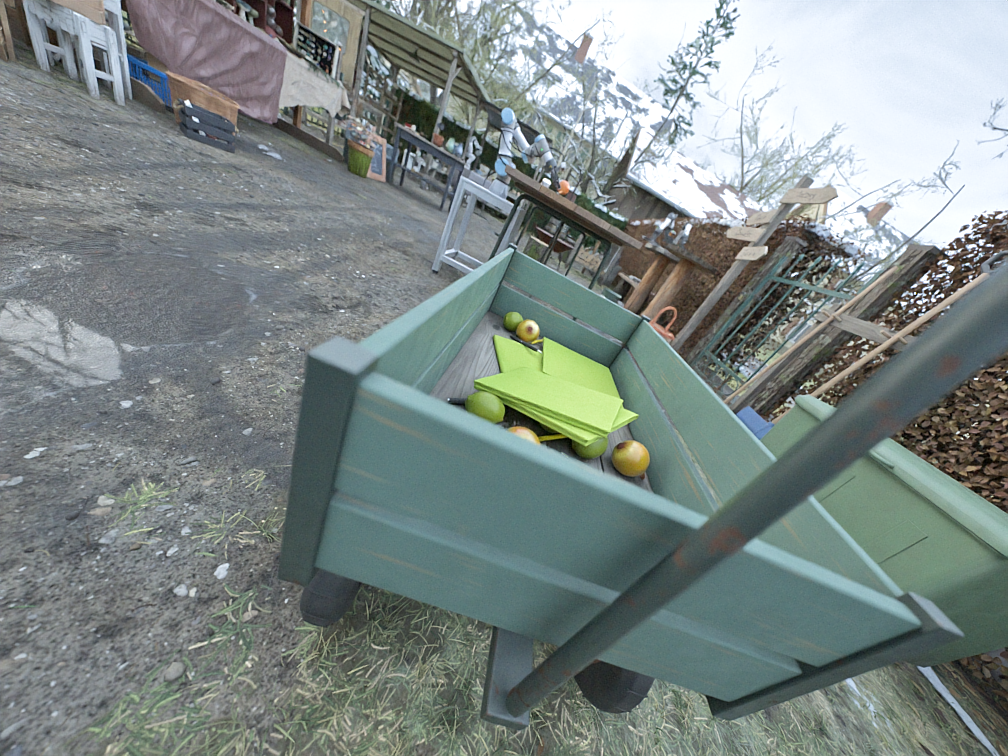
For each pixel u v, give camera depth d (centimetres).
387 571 27.1
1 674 34.0
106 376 63.8
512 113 175.5
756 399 246.5
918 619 25.4
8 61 174.8
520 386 59.6
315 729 40.5
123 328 74.3
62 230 90.7
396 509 23.0
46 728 32.8
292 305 112.4
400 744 42.2
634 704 46.3
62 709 34.0
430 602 29.2
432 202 525.5
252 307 101.6
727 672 31.5
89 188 113.3
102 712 34.9
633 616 21.8
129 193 122.7
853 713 81.0
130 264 92.2
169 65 229.5
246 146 263.0
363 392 18.1
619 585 25.5
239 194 172.6
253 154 252.8
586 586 27.2
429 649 52.3
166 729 35.8
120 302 79.8
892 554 97.1
